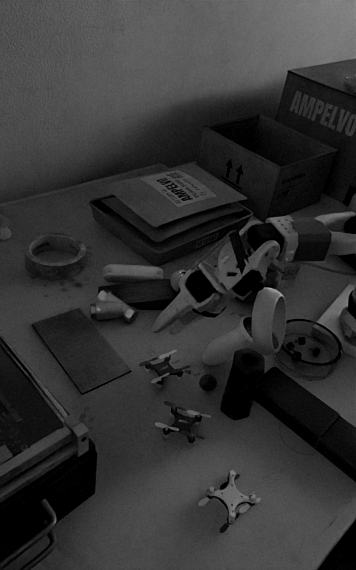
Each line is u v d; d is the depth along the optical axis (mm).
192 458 585
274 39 1303
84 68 960
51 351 682
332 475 597
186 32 1088
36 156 986
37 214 951
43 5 852
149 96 1106
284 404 636
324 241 555
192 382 675
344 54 1572
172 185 939
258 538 526
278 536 531
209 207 920
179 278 764
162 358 675
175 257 889
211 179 1001
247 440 616
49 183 1040
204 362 695
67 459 470
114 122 1075
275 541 527
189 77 1161
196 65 1157
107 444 584
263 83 1365
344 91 1125
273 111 1467
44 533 439
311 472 595
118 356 689
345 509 566
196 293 561
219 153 1120
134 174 1143
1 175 956
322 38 1447
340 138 1162
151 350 711
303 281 901
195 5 1069
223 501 539
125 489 546
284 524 542
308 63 1463
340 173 1191
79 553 492
